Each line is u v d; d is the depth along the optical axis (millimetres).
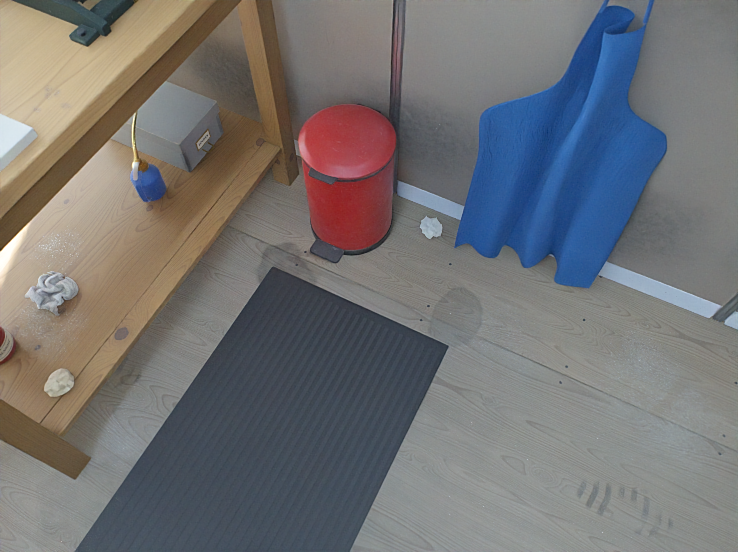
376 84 1609
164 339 1704
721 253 1518
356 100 1692
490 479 1510
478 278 1794
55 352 1491
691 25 1126
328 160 1530
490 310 1741
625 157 1342
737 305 1635
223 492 1494
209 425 1578
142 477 1514
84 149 1121
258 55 1542
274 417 1587
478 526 1457
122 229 1669
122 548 1436
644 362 1660
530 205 1664
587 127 1274
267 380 1637
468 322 1723
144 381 1644
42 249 1639
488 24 1315
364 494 1490
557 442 1555
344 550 1429
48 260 1622
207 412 1594
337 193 1589
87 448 1556
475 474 1517
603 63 1146
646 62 1220
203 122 1718
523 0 1236
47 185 1077
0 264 1616
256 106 1929
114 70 1082
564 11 1215
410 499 1488
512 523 1460
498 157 1498
